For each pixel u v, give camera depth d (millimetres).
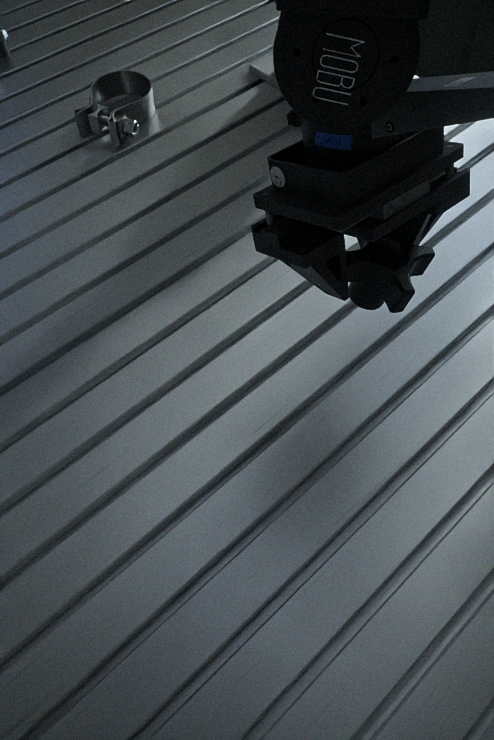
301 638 417
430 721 389
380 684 401
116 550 451
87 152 714
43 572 442
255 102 770
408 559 459
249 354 550
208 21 883
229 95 781
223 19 886
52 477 496
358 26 229
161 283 602
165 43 850
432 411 517
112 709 393
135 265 612
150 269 609
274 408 519
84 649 413
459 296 589
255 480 482
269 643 415
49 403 522
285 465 489
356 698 396
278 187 341
